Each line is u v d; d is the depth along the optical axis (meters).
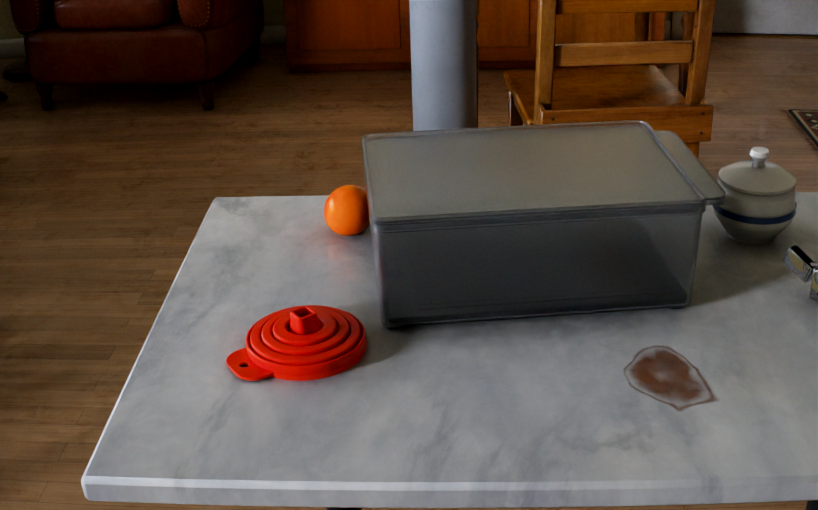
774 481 0.872
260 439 0.950
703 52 2.294
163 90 4.208
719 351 1.051
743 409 0.961
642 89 2.584
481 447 0.930
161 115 3.938
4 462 2.095
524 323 1.113
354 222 1.280
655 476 0.883
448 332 1.103
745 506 1.910
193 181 3.360
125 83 3.928
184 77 3.865
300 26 4.213
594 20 4.146
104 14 3.784
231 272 1.236
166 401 1.006
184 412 0.989
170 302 1.177
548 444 0.930
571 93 2.568
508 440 0.937
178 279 1.225
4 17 4.721
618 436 0.935
